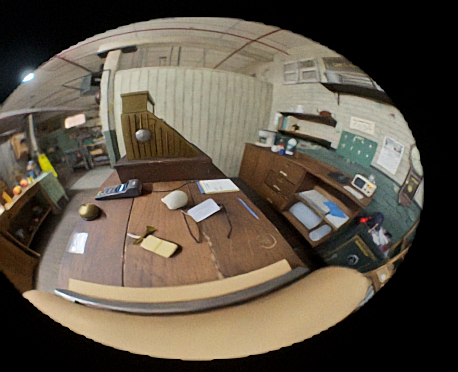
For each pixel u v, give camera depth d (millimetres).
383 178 375
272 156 1457
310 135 1007
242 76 1144
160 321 54
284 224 1379
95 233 300
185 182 606
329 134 894
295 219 1318
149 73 942
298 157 1342
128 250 269
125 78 908
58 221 1151
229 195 518
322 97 681
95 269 193
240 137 1952
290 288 93
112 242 283
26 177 848
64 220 1198
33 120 1289
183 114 1535
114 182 589
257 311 60
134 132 450
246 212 425
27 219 769
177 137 510
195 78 1132
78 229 298
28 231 595
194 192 531
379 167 406
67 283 118
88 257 219
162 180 597
